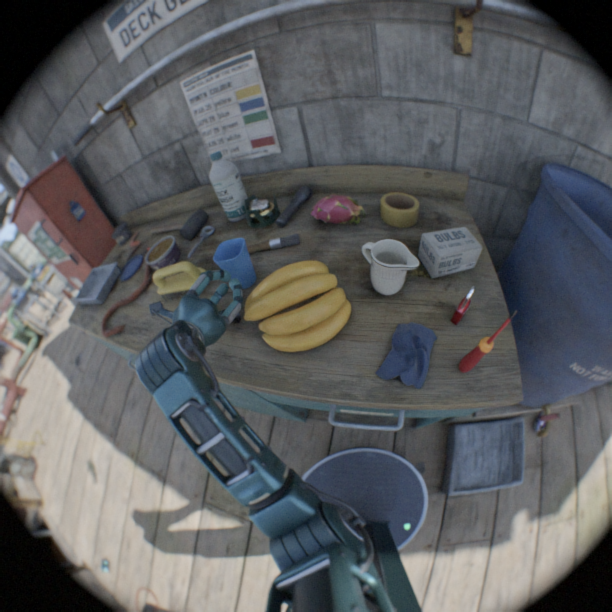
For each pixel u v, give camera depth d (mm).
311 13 249
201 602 437
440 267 415
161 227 732
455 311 357
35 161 506
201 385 203
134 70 323
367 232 547
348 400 339
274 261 537
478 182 560
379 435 1006
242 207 641
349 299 445
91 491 797
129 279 635
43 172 395
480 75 288
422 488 633
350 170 602
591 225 189
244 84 429
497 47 207
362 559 112
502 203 587
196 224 650
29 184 351
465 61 273
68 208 578
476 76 295
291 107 497
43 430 1080
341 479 716
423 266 463
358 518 165
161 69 317
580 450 577
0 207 1795
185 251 641
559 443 666
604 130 202
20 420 1135
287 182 669
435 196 605
